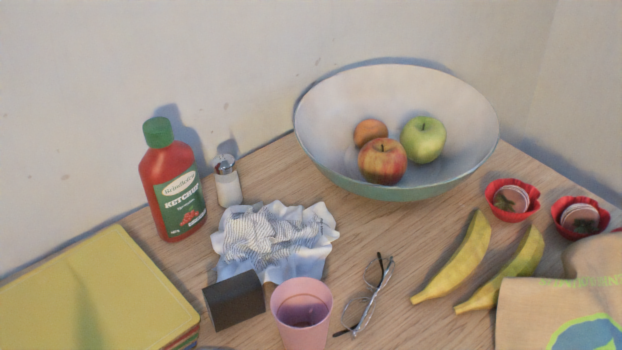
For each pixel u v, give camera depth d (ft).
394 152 2.799
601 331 2.173
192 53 2.750
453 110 3.138
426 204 2.862
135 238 2.773
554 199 2.854
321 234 2.715
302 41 3.142
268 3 2.872
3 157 2.440
